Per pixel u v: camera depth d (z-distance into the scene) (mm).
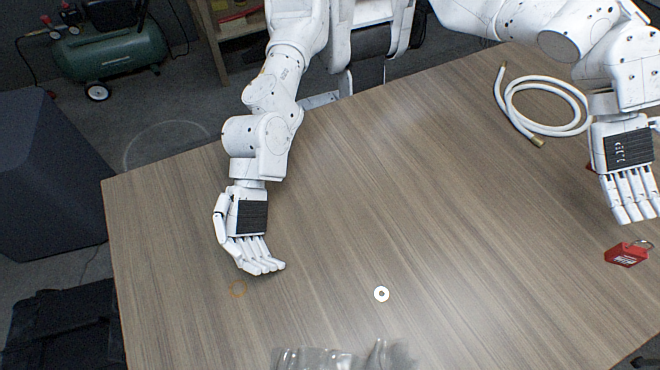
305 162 760
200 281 608
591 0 499
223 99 2026
